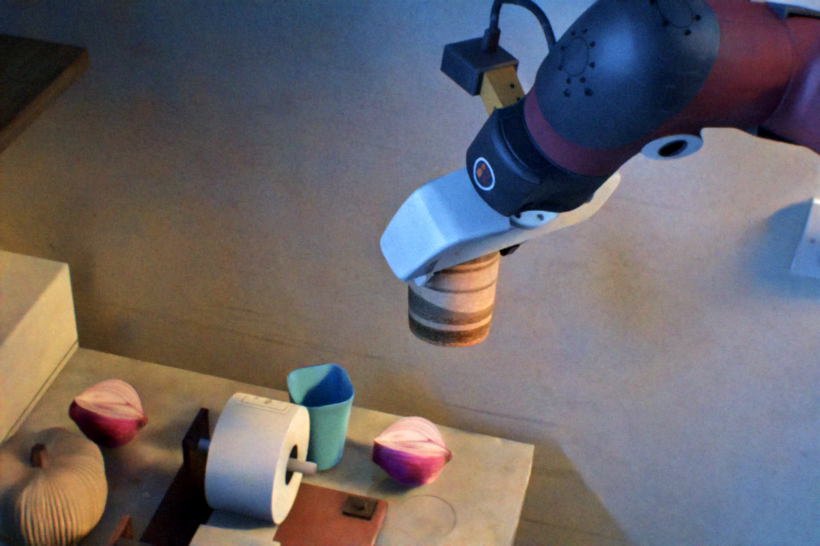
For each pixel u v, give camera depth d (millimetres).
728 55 811
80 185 1408
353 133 1282
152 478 1329
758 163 1190
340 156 1301
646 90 789
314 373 1336
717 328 1305
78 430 1379
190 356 1513
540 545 1546
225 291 1442
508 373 1407
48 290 1382
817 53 836
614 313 1327
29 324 1353
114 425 1319
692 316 1305
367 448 1381
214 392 1440
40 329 1381
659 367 1351
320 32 1227
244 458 1173
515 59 955
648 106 797
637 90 790
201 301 1460
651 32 780
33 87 1162
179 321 1486
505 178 868
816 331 1278
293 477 1241
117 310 1500
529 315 1355
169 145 1347
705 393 1356
